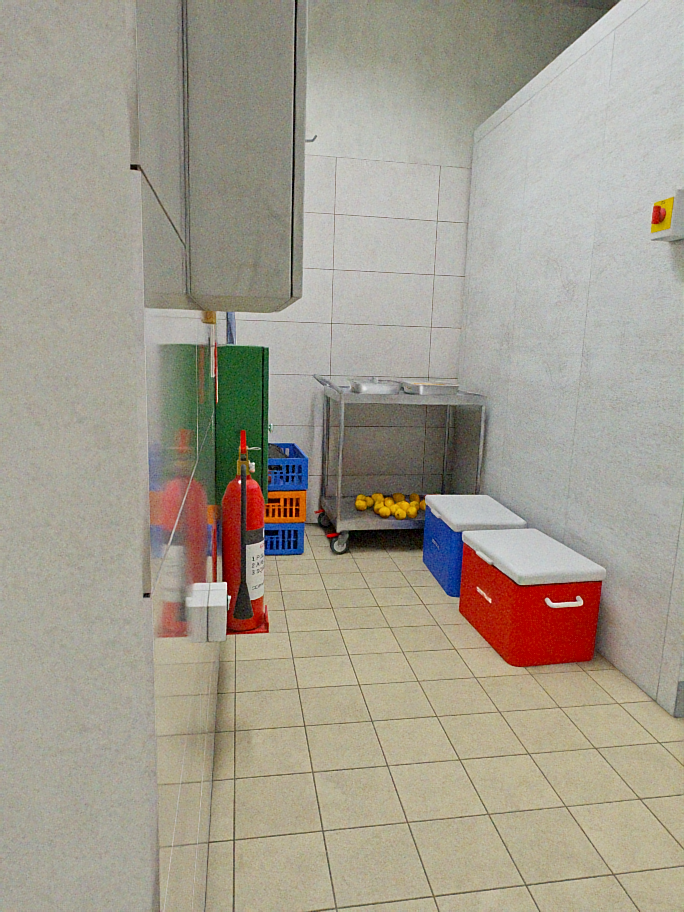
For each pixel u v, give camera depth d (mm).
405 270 3624
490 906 1245
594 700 1991
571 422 2494
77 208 410
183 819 739
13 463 433
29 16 386
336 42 3336
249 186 769
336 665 2156
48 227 409
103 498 448
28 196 404
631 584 2114
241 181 766
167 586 569
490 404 3293
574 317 2472
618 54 2186
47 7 386
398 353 3709
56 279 416
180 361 699
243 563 1660
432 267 3647
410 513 3369
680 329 1880
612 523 2221
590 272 2361
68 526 448
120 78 400
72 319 422
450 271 3669
